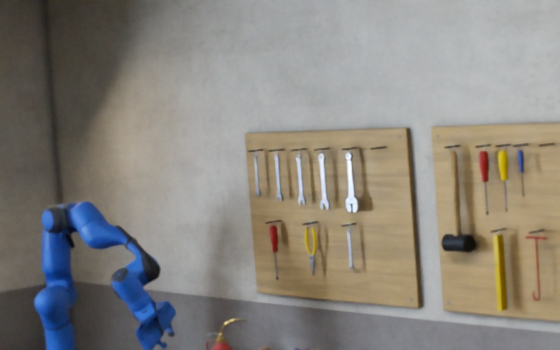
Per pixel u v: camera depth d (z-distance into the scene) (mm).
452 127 4407
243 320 5109
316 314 5017
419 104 4533
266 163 5116
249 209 5249
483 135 4312
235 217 5318
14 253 6111
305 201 4920
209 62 5344
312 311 5032
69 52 6090
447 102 4439
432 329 4586
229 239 5359
